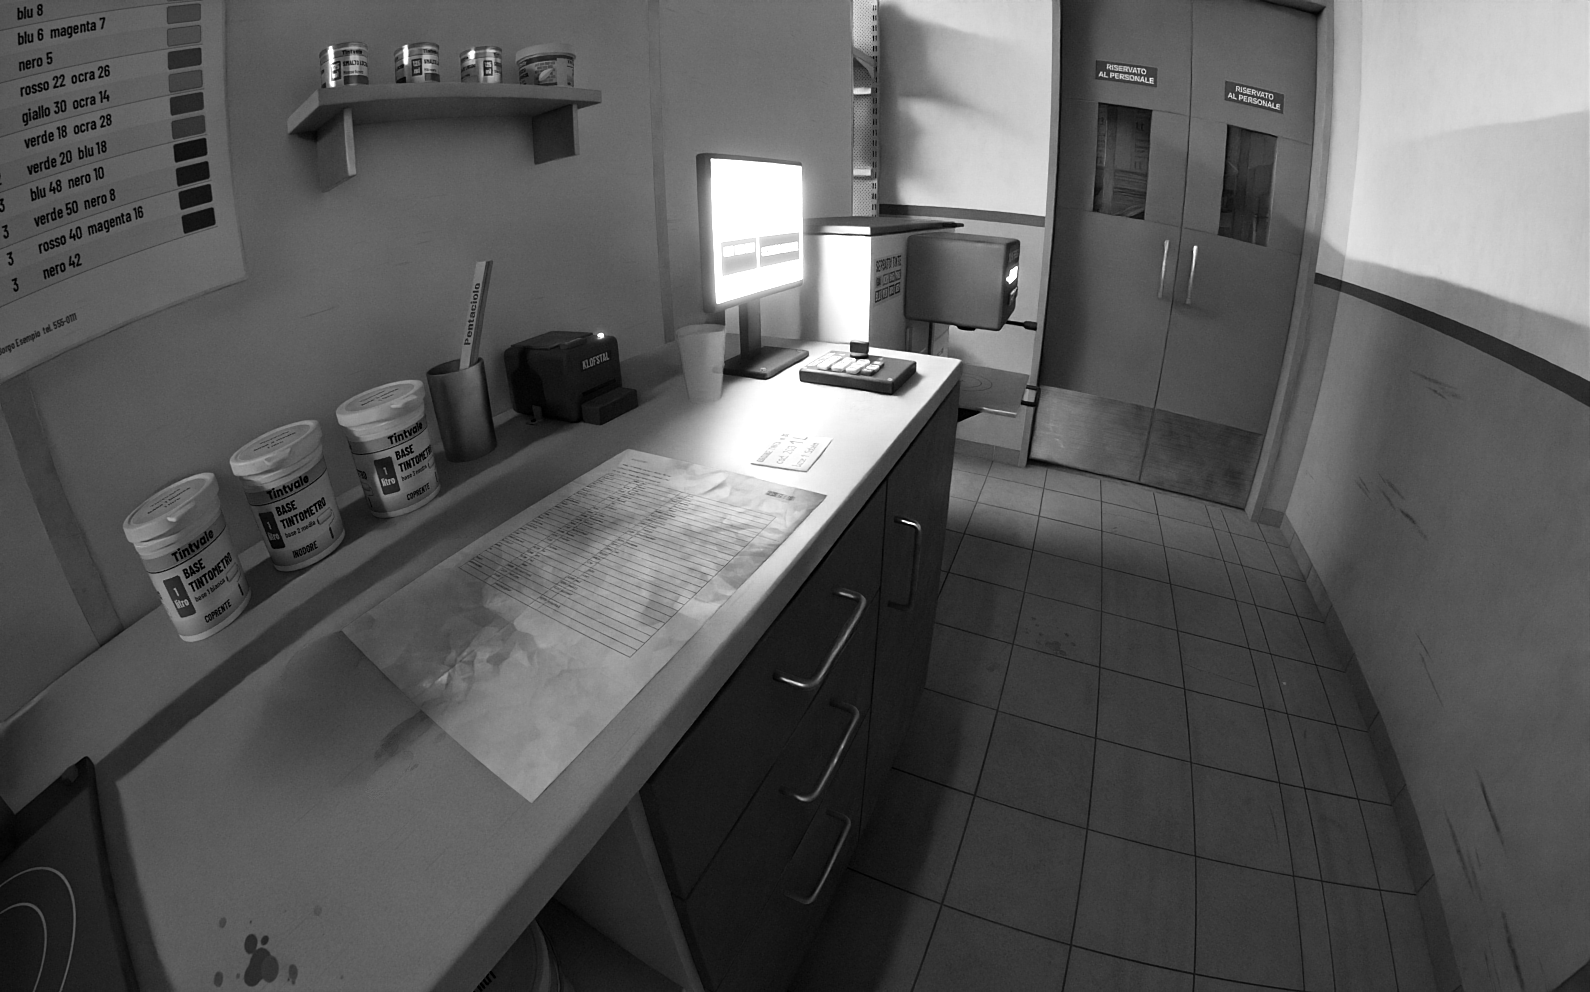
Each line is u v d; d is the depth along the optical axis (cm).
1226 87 180.1
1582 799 38.6
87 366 31.5
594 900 54.3
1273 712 142.3
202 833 23.4
